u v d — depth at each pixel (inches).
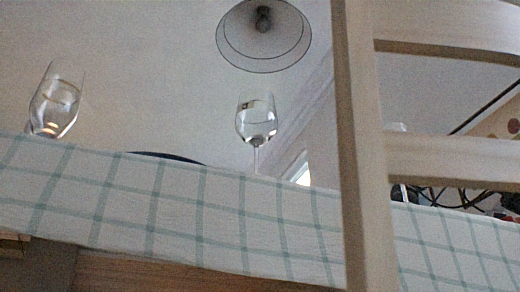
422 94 108.04
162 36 146.68
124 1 134.92
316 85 163.74
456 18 17.43
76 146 22.24
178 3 135.36
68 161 21.06
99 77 163.99
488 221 29.71
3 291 33.05
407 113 112.38
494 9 18.30
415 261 24.80
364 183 13.18
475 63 92.81
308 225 24.08
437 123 100.62
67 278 21.48
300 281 20.65
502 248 28.75
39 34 146.40
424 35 16.54
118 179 21.12
